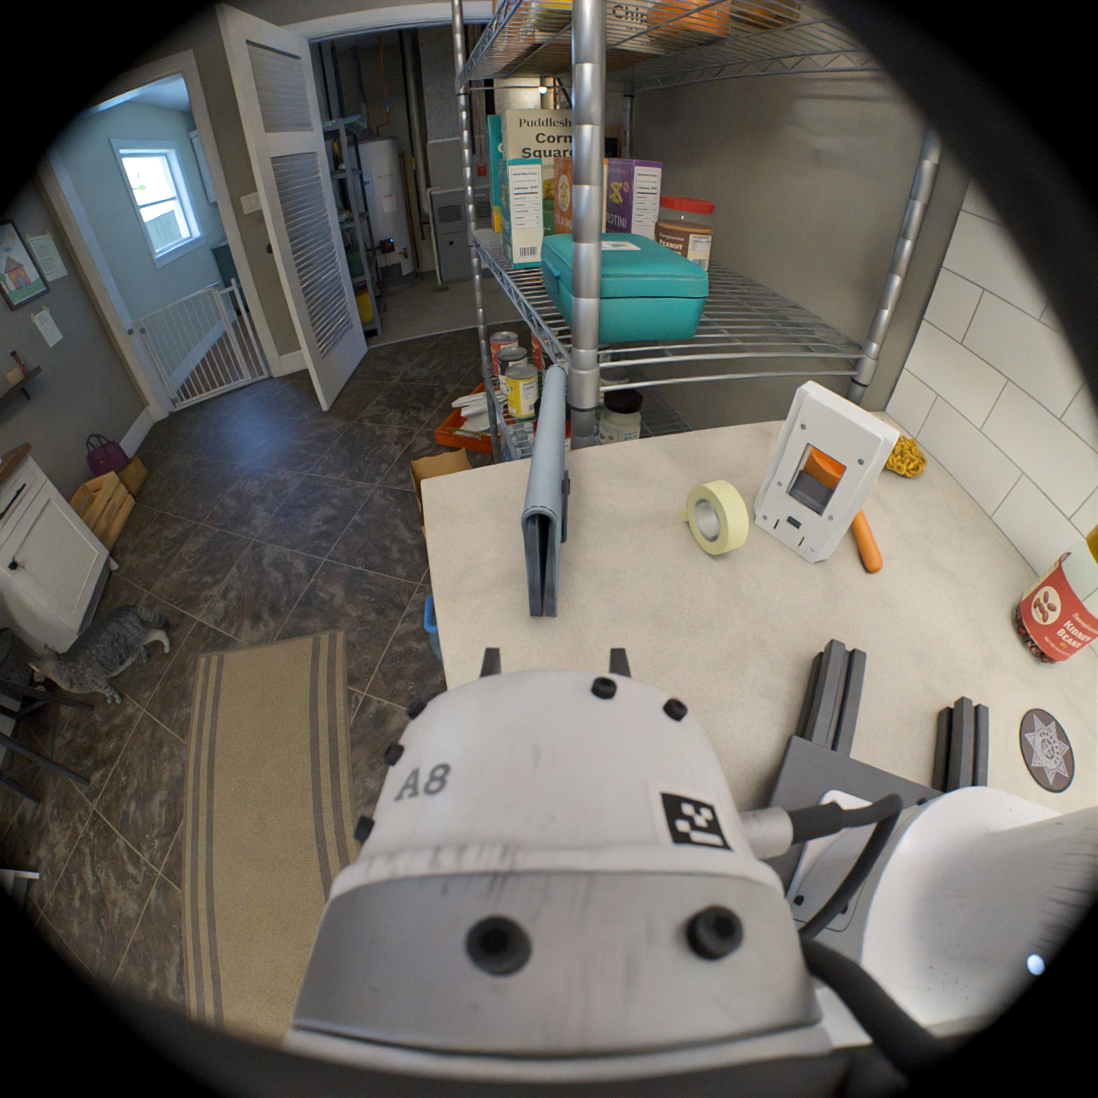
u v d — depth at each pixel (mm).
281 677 1210
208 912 714
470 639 300
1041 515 302
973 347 338
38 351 1246
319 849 888
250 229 1812
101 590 1400
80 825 775
